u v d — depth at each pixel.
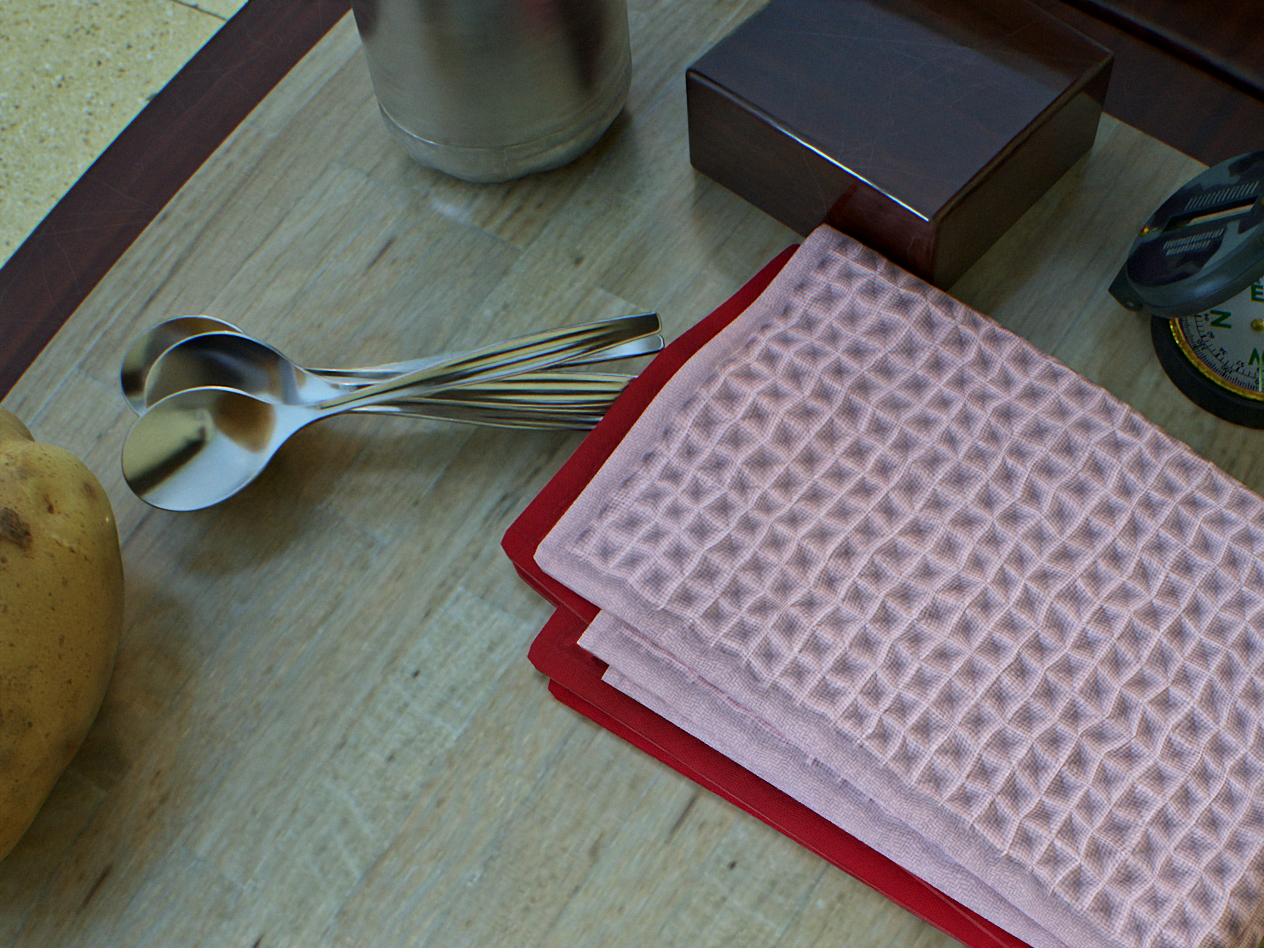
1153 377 0.465
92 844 0.434
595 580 0.430
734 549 0.428
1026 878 0.412
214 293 0.469
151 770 0.439
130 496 0.455
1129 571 0.429
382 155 0.480
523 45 0.412
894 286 0.441
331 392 0.430
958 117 0.432
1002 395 0.438
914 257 0.443
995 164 0.429
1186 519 0.432
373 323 0.467
